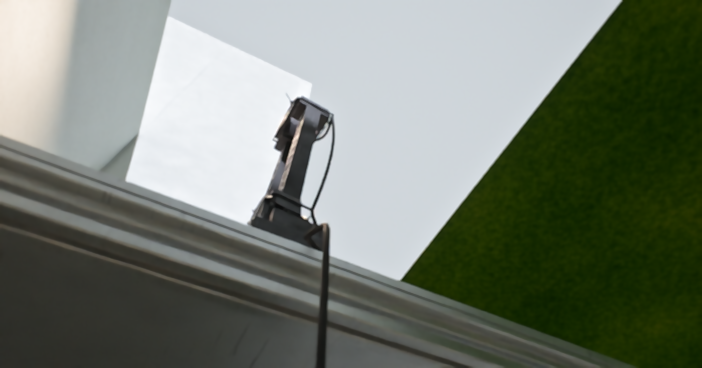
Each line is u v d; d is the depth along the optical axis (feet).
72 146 5.195
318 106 2.815
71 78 4.467
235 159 8.690
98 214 1.040
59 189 1.036
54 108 4.375
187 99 9.779
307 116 2.667
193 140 8.526
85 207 1.032
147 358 1.440
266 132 10.310
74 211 1.034
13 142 1.040
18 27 3.301
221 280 1.072
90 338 1.376
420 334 1.240
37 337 1.369
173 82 10.129
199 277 1.065
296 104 2.778
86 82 4.852
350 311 1.178
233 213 7.289
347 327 1.222
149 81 7.166
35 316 1.313
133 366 1.464
